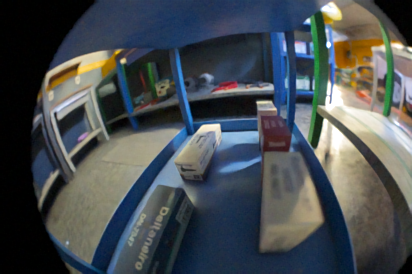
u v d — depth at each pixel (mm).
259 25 216
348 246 85
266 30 252
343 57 6181
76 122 726
